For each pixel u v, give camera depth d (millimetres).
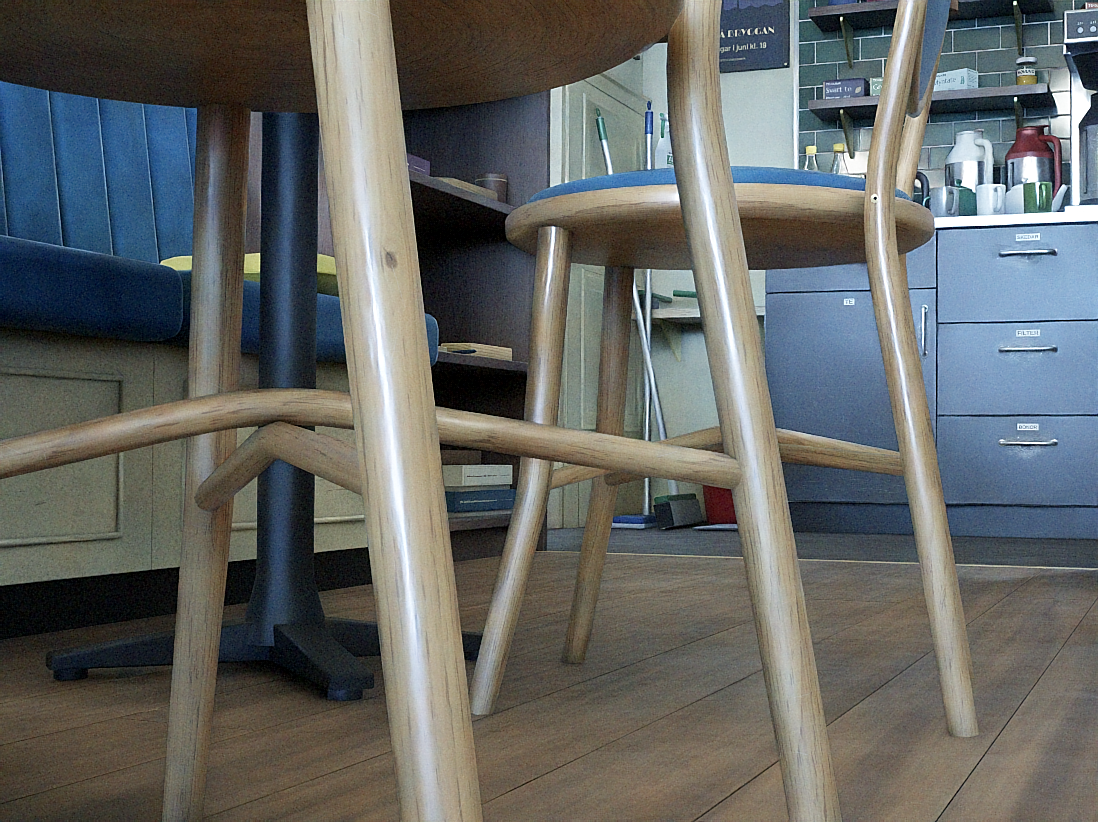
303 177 1662
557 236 1418
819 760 775
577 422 4886
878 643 1931
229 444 926
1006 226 4446
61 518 1933
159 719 1346
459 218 3552
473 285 3749
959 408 4472
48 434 698
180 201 2775
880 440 4553
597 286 5079
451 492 3368
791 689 776
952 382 4481
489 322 3731
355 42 511
